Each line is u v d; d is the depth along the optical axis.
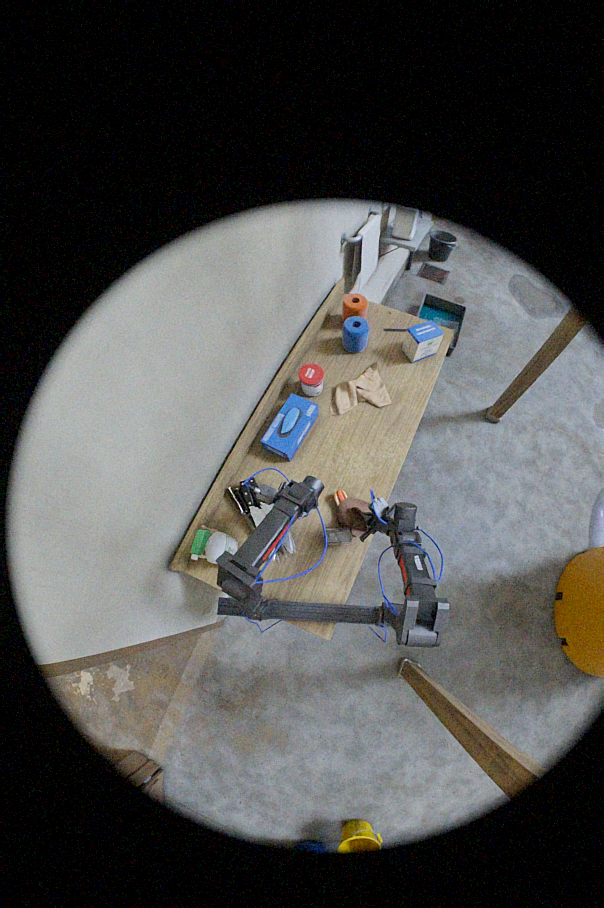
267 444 1.051
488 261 2.624
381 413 1.156
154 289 0.479
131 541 0.741
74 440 0.474
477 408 2.167
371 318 1.272
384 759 1.629
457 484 2.025
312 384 1.083
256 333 0.884
